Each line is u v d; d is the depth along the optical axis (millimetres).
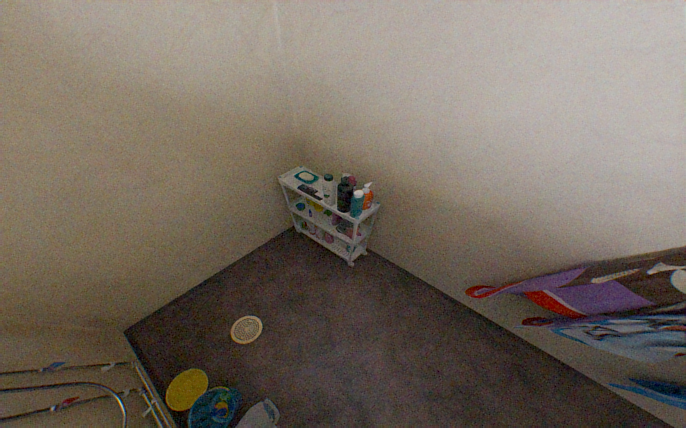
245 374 1094
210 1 584
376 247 1460
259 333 1226
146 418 843
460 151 650
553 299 703
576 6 360
